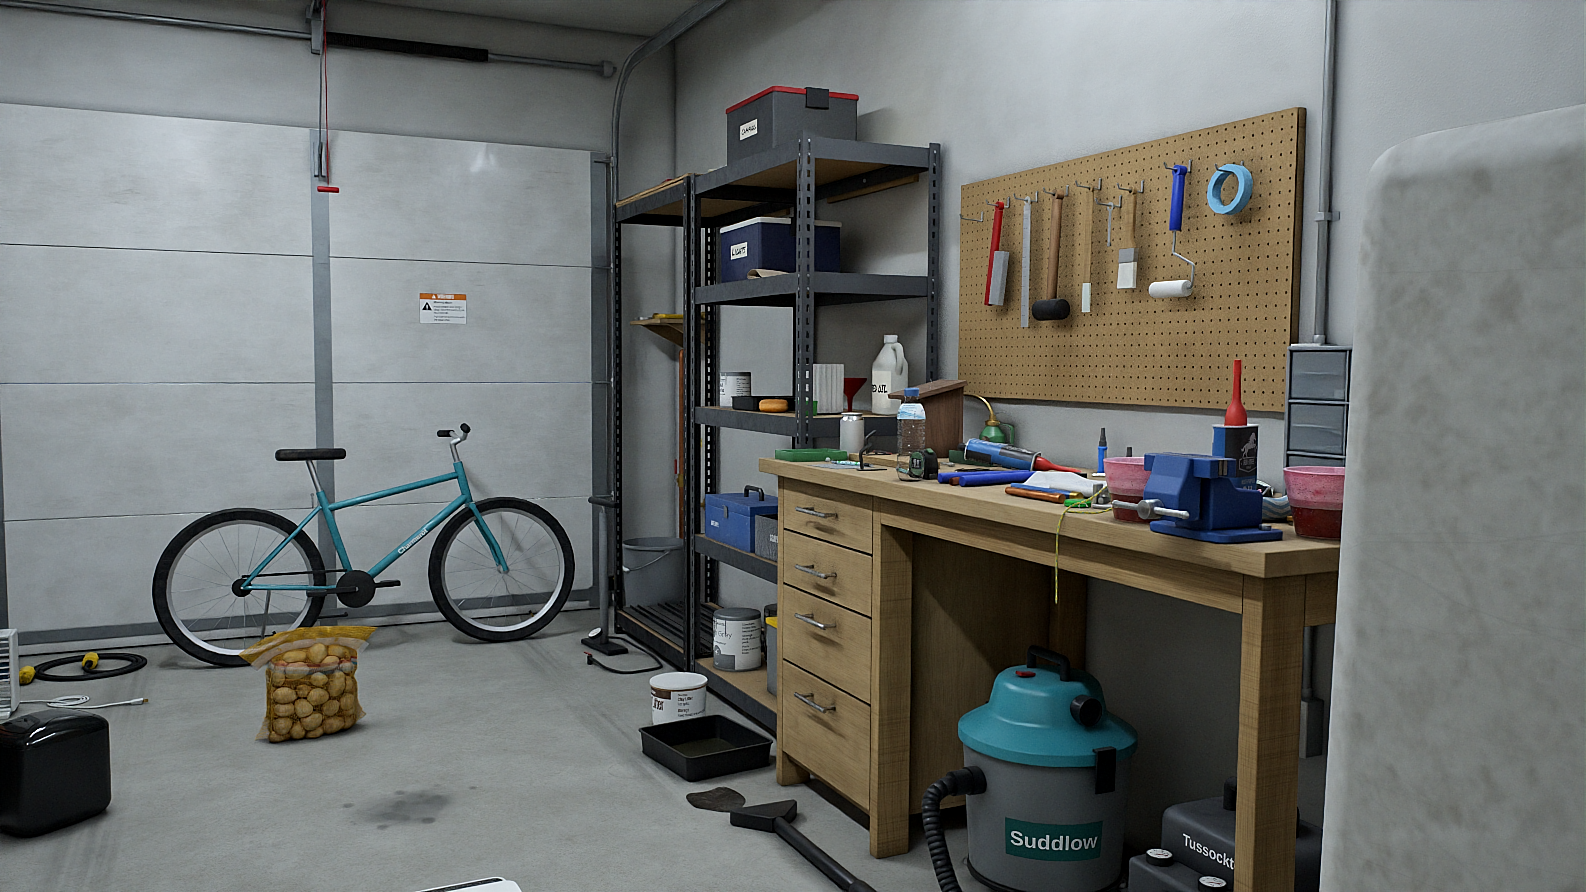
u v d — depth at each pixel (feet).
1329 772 0.798
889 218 12.935
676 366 19.158
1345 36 7.654
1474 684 0.699
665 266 19.032
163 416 16.063
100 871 9.078
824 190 14.113
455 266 17.516
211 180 16.113
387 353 17.207
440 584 16.192
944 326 11.998
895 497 8.713
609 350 18.738
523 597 18.249
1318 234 7.794
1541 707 0.663
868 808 9.483
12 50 15.213
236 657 15.102
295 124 16.646
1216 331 8.595
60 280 15.456
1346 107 7.660
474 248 17.613
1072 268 10.035
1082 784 8.195
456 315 17.569
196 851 9.457
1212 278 8.617
